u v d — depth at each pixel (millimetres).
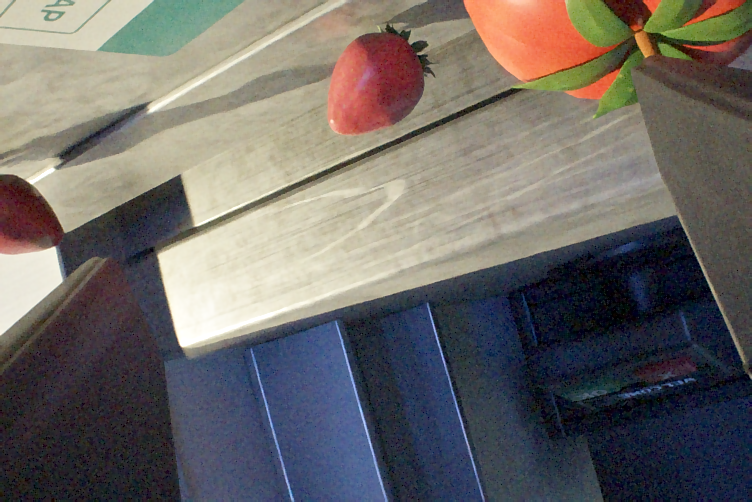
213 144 270
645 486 567
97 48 177
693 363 405
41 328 67
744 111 53
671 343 390
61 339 68
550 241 300
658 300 463
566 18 129
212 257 312
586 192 239
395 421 443
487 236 255
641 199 248
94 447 68
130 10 165
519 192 250
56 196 275
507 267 367
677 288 524
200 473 349
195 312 317
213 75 207
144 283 330
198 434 355
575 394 427
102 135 228
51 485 61
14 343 64
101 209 307
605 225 300
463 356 563
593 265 447
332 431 367
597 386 418
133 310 83
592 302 553
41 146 226
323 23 194
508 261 335
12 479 57
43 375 64
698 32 132
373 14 197
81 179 265
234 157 318
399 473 443
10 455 57
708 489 545
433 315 432
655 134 75
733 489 537
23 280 339
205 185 326
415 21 217
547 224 247
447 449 428
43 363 65
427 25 222
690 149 65
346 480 364
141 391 79
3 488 55
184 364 361
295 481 378
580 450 675
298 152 302
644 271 463
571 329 561
